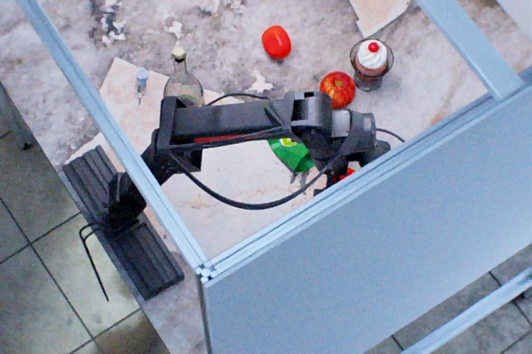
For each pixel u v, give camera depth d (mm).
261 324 1507
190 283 2216
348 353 2071
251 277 1295
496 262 2190
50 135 2339
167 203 1269
